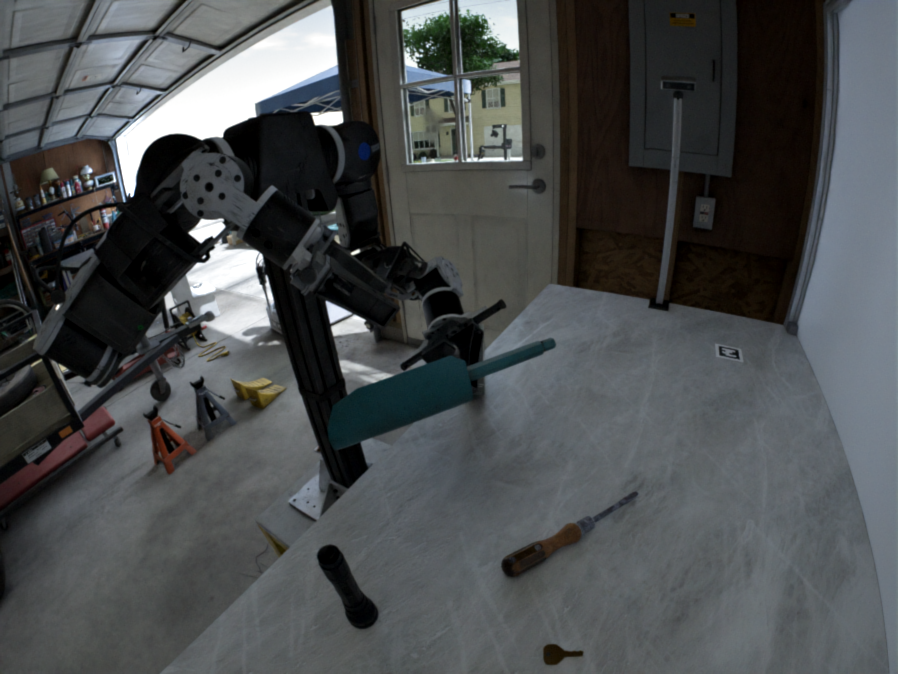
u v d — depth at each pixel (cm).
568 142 146.9
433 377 41.0
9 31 75.6
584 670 31.7
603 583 40.6
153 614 88.8
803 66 88.1
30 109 176.9
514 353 46.2
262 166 43.6
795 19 81.2
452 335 52.3
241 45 209.7
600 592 39.6
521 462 60.0
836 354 62.0
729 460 55.0
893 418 37.8
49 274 345.0
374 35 162.1
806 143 100.1
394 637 36.4
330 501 78.6
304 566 44.3
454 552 46.4
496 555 45.7
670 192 92.6
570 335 95.9
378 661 33.7
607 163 143.2
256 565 111.9
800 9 78.2
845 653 24.2
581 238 171.8
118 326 27.4
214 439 170.0
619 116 132.1
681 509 48.5
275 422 181.8
